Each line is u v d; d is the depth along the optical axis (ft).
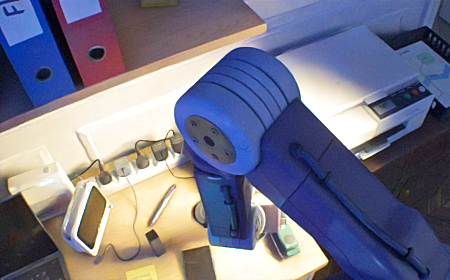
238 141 1.050
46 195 3.435
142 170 3.774
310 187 1.072
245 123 1.036
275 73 1.119
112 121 3.730
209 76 1.118
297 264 3.268
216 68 1.141
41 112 2.162
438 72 4.303
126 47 2.404
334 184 1.070
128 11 2.651
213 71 1.133
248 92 1.066
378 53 3.760
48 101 2.144
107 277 3.257
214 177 1.400
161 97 3.833
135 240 3.467
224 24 2.496
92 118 3.631
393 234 1.110
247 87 1.076
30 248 3.199
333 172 1.113
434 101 3.855
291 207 1.192
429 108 3.641
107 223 3.579
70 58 2.375
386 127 3.453
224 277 3.230
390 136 3.604
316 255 3.307
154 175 3.876
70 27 1.902
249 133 1.041
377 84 3.498
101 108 3.600
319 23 4.134
